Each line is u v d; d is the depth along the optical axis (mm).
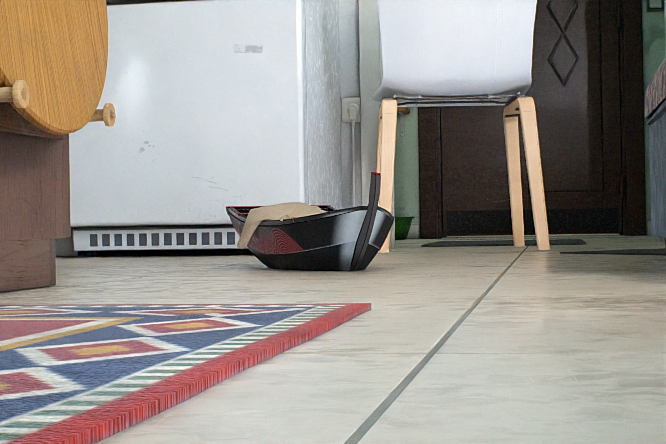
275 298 1428
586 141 6015
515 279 1786
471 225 6111
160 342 841
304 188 3346
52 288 1750
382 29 3466
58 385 620
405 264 2496
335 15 3877
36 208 1760
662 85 2275
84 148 3440
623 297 1335
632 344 837
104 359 738
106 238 3470
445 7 3420
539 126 6054
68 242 3649
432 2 3419
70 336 898
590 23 6010
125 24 3418
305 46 3404
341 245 2170
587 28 6013
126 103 3418
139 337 881
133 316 1088
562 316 1090
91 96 1744
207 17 3378
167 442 490
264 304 1223
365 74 4002
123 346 817
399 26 3448
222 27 3371
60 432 477
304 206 2359
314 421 536
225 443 486
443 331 962
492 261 2590
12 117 1655
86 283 1889
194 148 3385
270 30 3348
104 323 1014
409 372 710
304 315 1067
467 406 572
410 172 6160
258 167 3355
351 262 2184
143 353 770
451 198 6128
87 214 3439
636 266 2185
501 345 847
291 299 1404
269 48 3349
